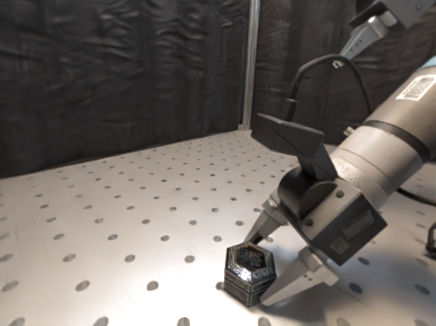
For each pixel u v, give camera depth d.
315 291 0.217
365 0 0.315
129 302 0.200
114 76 0.561
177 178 0.471
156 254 0.258
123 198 0.381
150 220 0.322
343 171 0.186
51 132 0.495
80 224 0.307
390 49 0.634
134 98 0.616
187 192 0.411
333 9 0.715
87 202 0.364
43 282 0.218
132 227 0.305
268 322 0.190
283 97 0.912
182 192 0.410
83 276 0.225
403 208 0.378
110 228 0.301
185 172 0.504
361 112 0.727
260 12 0.876
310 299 0.208
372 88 0.689
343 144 0.207
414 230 0.319
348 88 0.736
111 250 0.261
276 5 0.821
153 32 0.627
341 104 0.758
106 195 0.389
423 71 0.192
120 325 0.181
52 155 0.507
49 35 0.456
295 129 0.151
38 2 0.430
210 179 0.471
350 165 0.185
